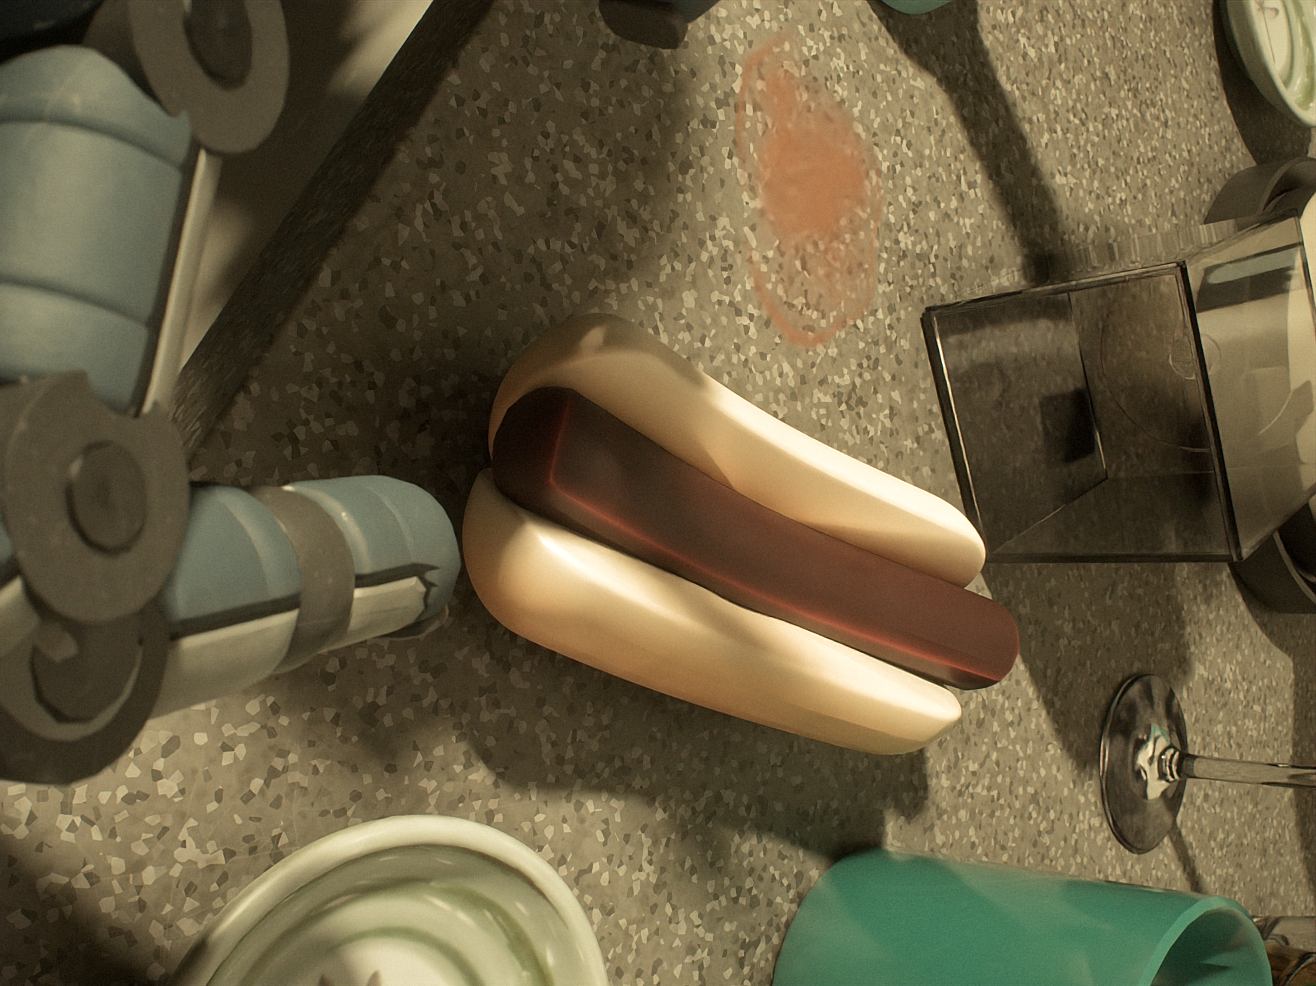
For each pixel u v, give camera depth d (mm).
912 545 294
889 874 314
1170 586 456
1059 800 402
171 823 219
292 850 233
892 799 347
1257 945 287
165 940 216
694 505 247
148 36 85
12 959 199
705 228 311
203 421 233
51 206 81
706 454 256
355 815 242
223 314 267
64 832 207
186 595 103
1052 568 406
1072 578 413
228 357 246
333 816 239
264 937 216
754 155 324
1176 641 457
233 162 535
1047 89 419
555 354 229
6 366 78
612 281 291
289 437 237
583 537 233
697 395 244
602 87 292
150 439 86
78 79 84
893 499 285
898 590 286
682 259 306
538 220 278
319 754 237
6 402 77
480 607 263
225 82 92
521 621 226
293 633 121
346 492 133
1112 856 421
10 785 201
